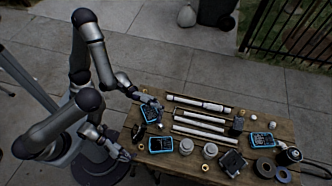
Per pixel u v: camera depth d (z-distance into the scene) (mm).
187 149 999
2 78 2202
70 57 926
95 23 762
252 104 2167
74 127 1054
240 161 1004
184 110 1212
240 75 2406
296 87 2340
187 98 1265
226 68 2461
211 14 2749
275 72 2464
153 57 2508
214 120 1157
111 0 3214
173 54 2558
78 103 691
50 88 2156
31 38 2598
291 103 2201
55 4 3068
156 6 3178
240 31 2903
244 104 2162
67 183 1622
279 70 2488
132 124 1140
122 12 3037
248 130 1155
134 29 2813
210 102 1250
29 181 1619
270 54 2647
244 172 1015
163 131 1125
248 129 1159
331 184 1724
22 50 2464
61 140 942
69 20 2858
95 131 929
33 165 1690
